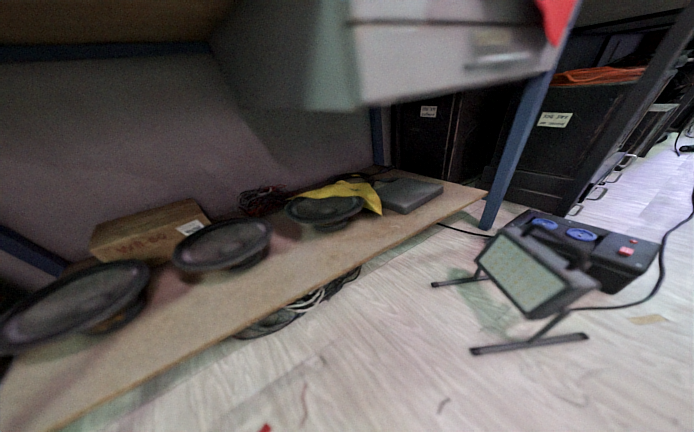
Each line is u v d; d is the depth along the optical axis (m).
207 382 0.488
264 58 0.376
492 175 0.964
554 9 0.329
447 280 0.655
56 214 0.582
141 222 0.580
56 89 0.483
